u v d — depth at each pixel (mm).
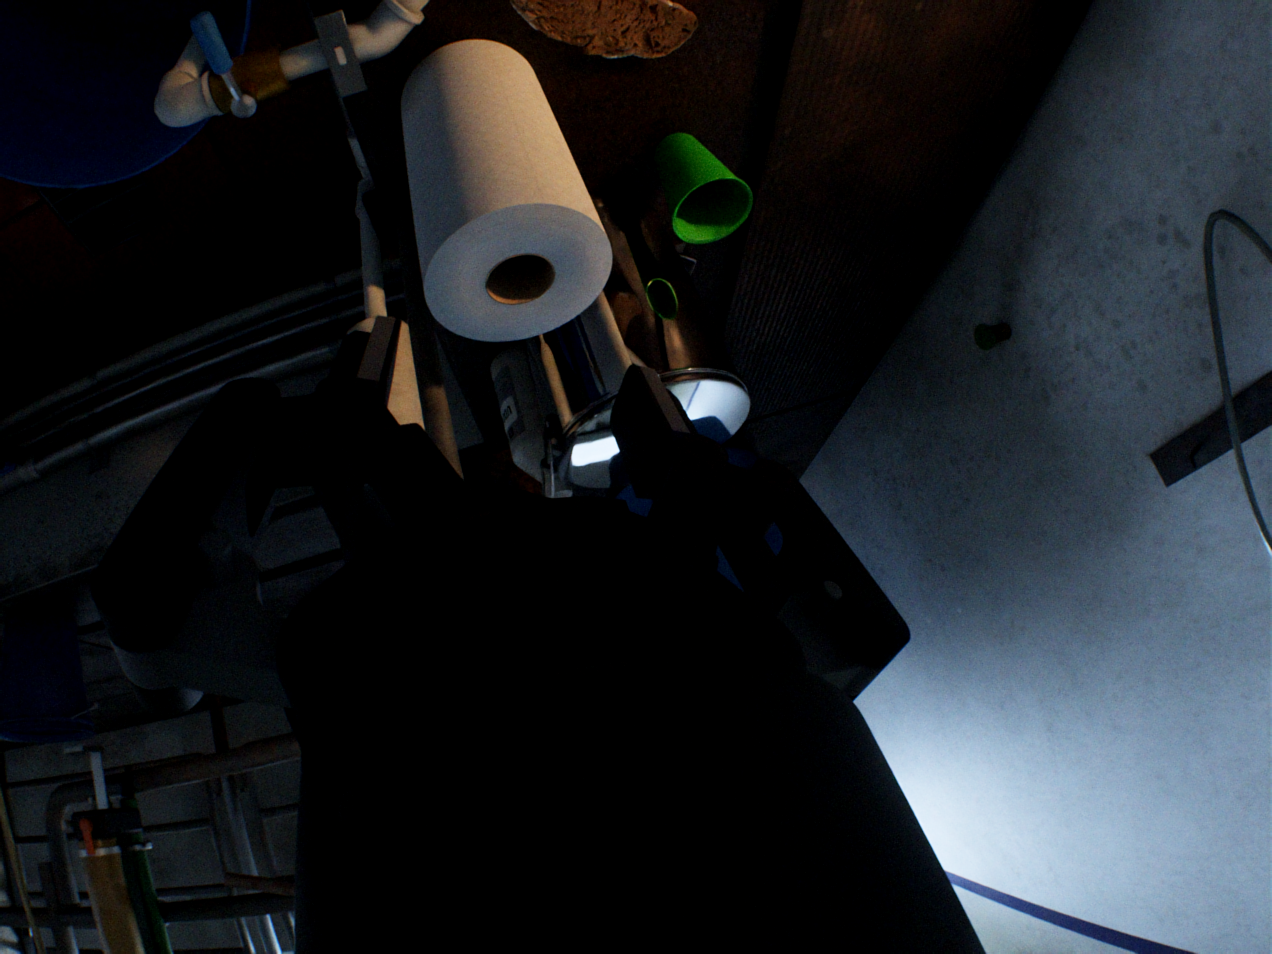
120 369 1003
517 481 1054
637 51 435
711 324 572
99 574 55
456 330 380
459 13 368
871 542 1492
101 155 527
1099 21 470
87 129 526
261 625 69
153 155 543
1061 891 907
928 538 1227
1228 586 529
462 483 90
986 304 866
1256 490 473
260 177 1061
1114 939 736
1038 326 770
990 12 459
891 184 689
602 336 517
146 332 1031
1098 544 752
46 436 937
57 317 1051
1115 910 742
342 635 66
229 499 78
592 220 335
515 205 304
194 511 69
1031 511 890
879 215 743
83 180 502
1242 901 467
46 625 888
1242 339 454
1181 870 596
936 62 515
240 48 502
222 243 1141
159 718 2043
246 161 1011
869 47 484
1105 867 778
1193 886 566
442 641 72
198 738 2112
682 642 87
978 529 1046
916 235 811
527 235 328
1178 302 527
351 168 1149
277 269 1104
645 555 88
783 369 1077
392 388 541
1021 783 1030
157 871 1809
